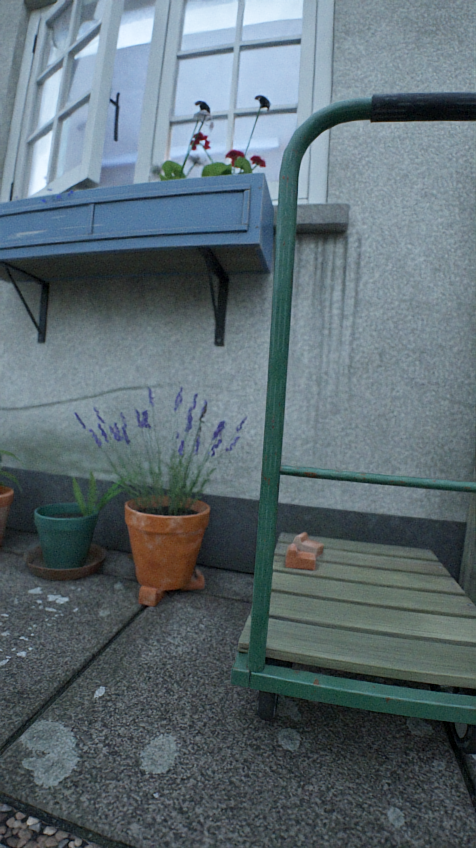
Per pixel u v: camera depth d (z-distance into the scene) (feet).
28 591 2.845
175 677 2.046
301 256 3.405
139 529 2.818
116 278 3.834
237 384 3.574
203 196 2.874
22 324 4.118
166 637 2.434
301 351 3.431
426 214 3.145
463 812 1.260
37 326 3.957
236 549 3.607
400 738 1.662
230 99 3.674
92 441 3.944
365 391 3.314
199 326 3.644
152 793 1.325
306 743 1.630
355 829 1.211
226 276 3.484
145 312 3.768
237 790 1.368
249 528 3.572
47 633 2.329
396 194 3.196
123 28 4.522
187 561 2.955
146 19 4.387
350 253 3.306
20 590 2.844
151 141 3.850
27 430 4.135
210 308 3.614
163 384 3.744
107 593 2.962
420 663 1.501
